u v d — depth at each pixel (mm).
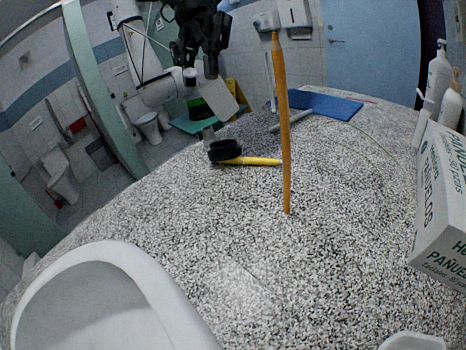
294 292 125
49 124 1603
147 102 567
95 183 2098
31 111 1292
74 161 2102
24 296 99
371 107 356
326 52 1137
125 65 2114
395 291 89
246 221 196
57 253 198
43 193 1602
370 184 188
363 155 228
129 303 227
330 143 273
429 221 90
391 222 141
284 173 153
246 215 202
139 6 388
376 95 1030
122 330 195
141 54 466
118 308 220
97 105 953
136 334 192
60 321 141
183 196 251
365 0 584
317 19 1078
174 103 1989
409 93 784
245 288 138
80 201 1835
